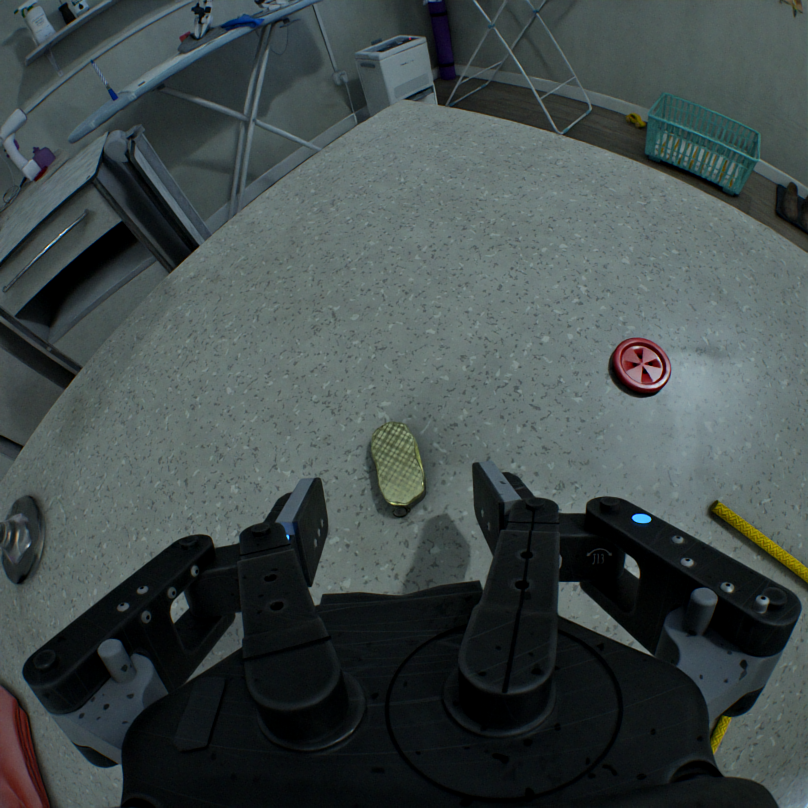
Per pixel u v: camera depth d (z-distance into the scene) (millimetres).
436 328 206
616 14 1278
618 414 167
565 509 154
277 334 227
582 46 1582
